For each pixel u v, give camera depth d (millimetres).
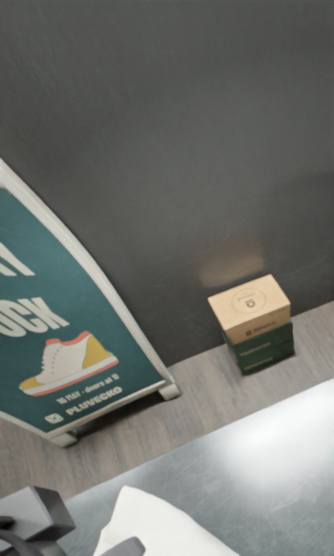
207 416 1824
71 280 1164
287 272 1788
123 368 1544
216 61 1049
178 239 1341
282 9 1069
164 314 1623
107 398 1623
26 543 266
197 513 605
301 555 583
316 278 1927
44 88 998
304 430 674
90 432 1766
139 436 1767
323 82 1179
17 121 1017
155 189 1159
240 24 1043
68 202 1113
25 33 966
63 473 1674
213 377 1919
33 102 1005
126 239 1241
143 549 330
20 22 961
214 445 656
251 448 656
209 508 609
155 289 1482
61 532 293
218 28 1030
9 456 1702
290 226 1557
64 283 1163
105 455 1720
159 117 1058
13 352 1267
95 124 1035
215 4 1016
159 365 1639
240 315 1601
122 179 1111
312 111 1207
